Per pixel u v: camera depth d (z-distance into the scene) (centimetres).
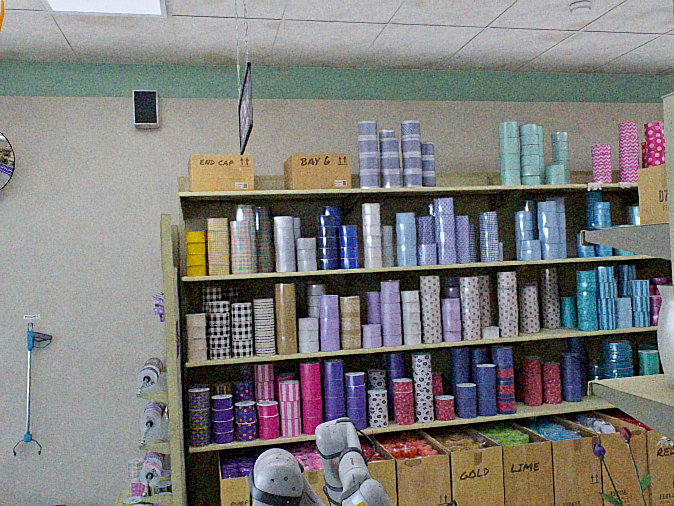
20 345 392.5
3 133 393.5
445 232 393.4
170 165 414.6
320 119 436.9
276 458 118.1
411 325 387.6
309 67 436.1
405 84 450.7
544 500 363.5
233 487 326.1
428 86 454.4
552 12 356.9
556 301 436.2
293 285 373.9
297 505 116.1
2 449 388.8
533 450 362.5
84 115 403.9
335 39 384.3
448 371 437.8
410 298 387.7
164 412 409.8
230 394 377.4
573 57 441.5
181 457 325.8
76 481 397.4
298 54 408.8
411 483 346.5
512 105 468.3
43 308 395.8
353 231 381.3
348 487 145.0
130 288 407.3
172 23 346.5
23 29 346.6
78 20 337.8
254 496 114.9
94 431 400.4
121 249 406.7
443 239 393.5
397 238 391.4
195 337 359.6
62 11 321.7
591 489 370.2
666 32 399.0
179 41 375.9
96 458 400.3
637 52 436.8
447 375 437.6
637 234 128.3
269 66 429.4
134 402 406.0
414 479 346.7
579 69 471.5
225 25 354.2
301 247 373.8
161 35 364.9
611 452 373.9
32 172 396.5
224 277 361.2
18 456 390.6
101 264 403.8
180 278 414.1
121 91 409.1
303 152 433.7
